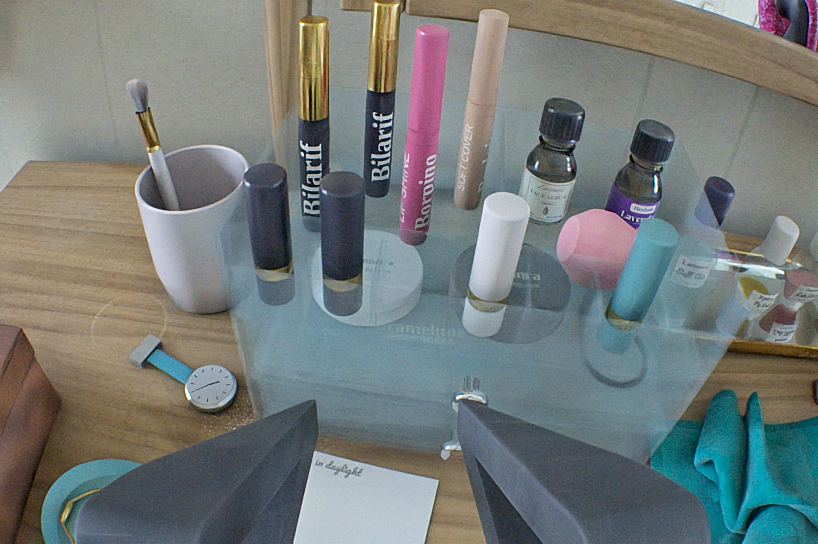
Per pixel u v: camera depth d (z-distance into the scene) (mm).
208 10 450
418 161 281
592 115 494
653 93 469
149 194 376
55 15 445
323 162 291
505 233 233
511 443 105
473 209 347
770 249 391
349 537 296
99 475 297
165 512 69
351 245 249
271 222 245
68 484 286
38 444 298
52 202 486
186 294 383
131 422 333
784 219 383
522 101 493
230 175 402
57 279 414
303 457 126
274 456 102
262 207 239
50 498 273
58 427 320
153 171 368
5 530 244
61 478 284
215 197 420
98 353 368
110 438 322
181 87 506
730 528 290
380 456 337
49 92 508
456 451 305
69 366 356
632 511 70
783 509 280
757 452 306
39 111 525
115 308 399
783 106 451
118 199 494
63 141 553
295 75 406
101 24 456
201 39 470
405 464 334
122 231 462
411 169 286
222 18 455
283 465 108
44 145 557
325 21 241
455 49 465
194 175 404
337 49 473
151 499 72
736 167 507
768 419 366
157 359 365
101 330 383
